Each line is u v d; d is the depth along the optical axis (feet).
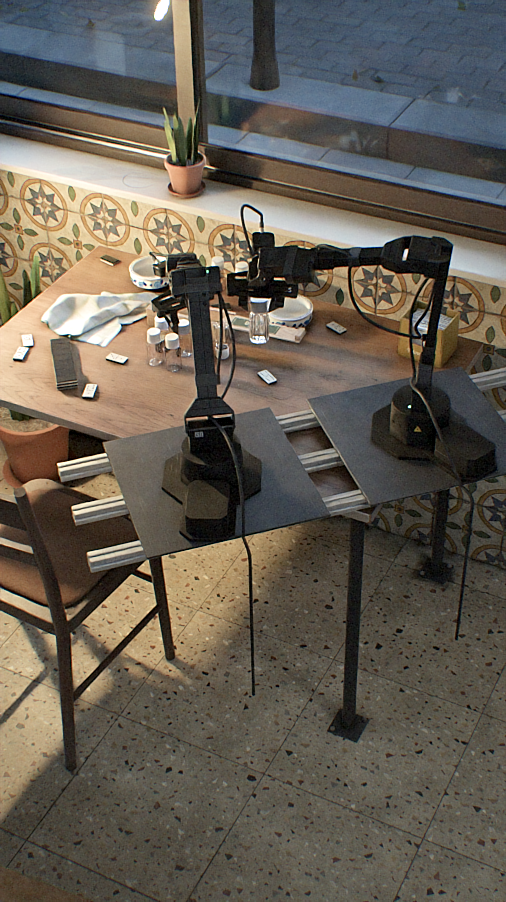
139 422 9.393
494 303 10.035
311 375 9.815
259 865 9.288
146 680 10.670
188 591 11.471
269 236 8.813
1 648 10.977
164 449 8.949
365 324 10.351
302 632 11.059
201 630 11.099
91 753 10.095
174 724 10.305
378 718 10.315
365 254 8.236
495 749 10.056
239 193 10.902
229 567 11.701
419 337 8.659
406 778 9.857
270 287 8.779
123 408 9.530
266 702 10.464
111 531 9.847
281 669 10.737
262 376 9.764
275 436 9.041
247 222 10.547
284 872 9.240
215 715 10.369
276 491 8.578
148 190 10.974
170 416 9.443
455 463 8.649
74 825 9.580
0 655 10.915
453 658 10.798
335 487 8.785
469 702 10.427
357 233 10.334
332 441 8.986
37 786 9.860
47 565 8.679
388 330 8.630
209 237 10.974
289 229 10.406
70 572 9.500
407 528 11.885
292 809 9.656
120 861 9.334
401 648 10.896
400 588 11.452
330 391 9.649
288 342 10.170
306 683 10.614
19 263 12.231
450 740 10.132
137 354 10.077
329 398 9.379
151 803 9.721
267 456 8.869
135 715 10.384
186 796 9.764
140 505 8.492
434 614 11.197
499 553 11.534
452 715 10.326
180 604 11.347
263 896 9.093
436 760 9.984
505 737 10.145
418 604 11.295
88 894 9.130
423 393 8.648
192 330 8.310
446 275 8.147
